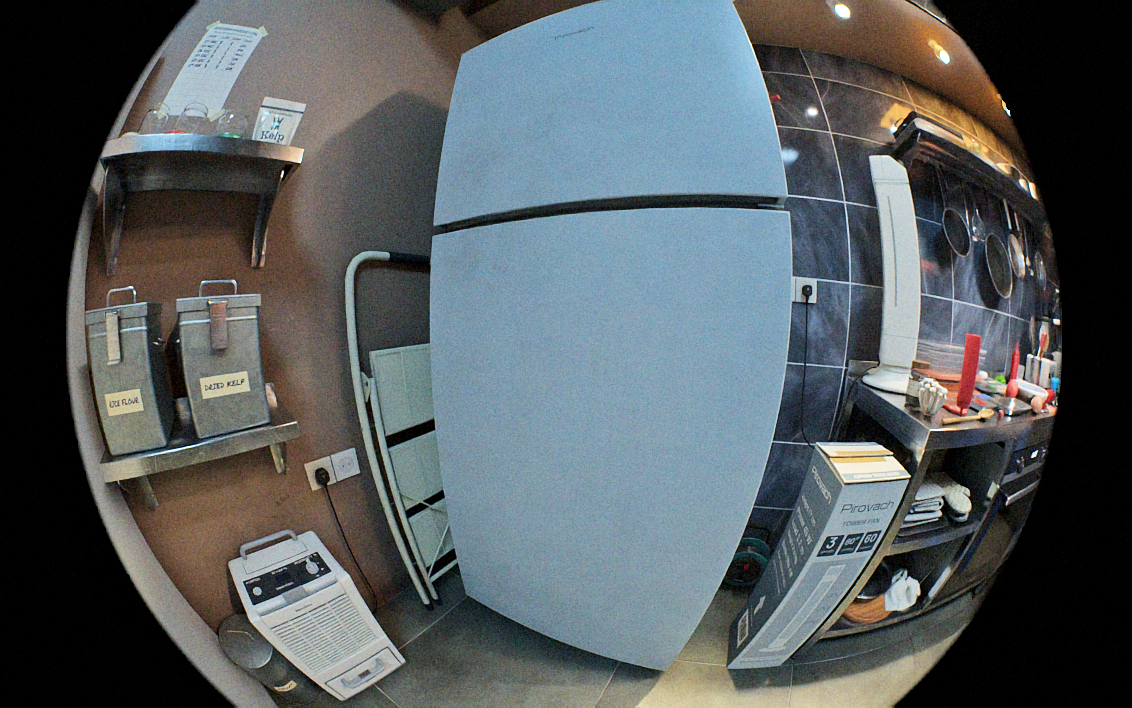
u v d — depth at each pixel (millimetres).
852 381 746
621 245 483
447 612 747
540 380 574
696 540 456
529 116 537
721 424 433
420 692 374
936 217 511
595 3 432
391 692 335
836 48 530
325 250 615
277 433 370
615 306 498
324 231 602
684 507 465
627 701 411
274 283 500
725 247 410
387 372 766
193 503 241
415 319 912
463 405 676
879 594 325
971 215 362
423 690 386
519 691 455
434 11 628
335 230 630
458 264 647
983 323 390
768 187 366
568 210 574
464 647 603
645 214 460
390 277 812
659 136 432
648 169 448
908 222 484
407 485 780
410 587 824
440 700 365
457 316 659
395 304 838
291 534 439
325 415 641
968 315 456
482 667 533
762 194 373
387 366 767
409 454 804
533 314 569
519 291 579
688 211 429
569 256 526
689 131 408
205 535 240
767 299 388
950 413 313
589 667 561
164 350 236
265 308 485
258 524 402
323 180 565
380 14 483
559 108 506
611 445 520
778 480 945
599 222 496
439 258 675
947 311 535
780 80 761
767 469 968
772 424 394
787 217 359
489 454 655
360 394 683
